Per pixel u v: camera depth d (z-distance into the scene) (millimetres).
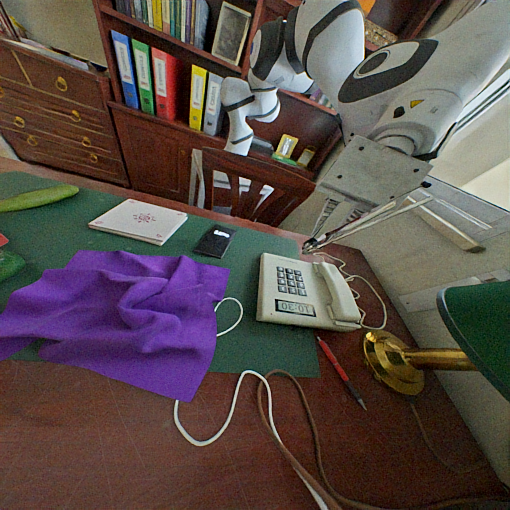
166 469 177
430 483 233
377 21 918
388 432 261
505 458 282
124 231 366
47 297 237
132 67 970
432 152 232
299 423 236
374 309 451
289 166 1304
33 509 143
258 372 265
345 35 297
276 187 742
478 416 319
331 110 1065
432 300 436
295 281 392
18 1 955
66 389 195
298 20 334
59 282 262
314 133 1381
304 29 319
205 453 192
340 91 266
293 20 344
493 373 163
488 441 301
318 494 118
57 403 186
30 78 987
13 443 162
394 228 612
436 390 336
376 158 233
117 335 200
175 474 177
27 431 169
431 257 477
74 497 152
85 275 274
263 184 735
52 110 1120
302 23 322
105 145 1286
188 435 197
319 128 1349
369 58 234
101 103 1065
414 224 552
